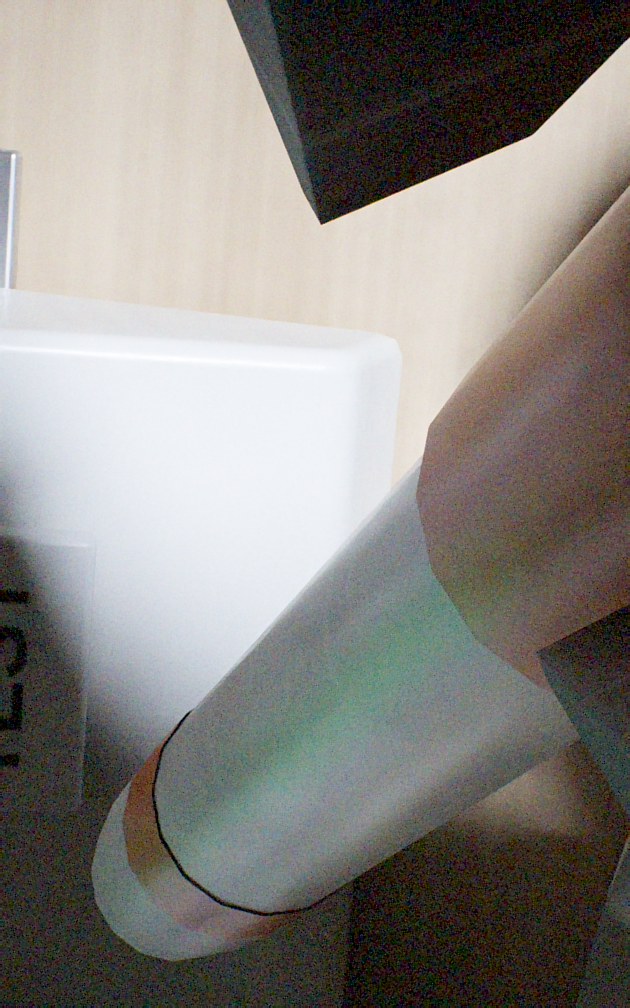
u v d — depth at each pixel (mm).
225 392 236
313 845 124
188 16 263
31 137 272
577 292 77
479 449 85
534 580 84
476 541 86
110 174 270
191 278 269
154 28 265
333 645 106
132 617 241
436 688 98
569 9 68
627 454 74
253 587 242
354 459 243
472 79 70
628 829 265
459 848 273
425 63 66
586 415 75
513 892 272
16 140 273
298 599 115
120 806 156
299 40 58
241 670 125
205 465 238
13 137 273
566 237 254
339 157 71
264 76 68
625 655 70
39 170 273
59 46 269
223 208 266
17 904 247
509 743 100
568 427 77
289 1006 255
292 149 72
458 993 276
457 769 106
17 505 236
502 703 95
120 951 250
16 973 249
